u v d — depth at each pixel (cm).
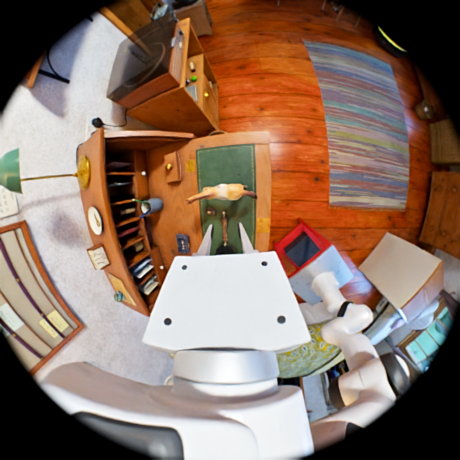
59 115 17.2
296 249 101.7
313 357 81.1
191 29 27.3
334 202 103.7
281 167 107.8
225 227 52.4
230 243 56.2
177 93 42.2
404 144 55.7
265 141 41.4
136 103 41.3
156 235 64.5
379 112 57.0
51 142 18.5
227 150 45.3
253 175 46.1
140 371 46.9
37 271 16.1
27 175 13.0
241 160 45.4
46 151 17.7
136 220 55.1
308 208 112.5
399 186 73.2
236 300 8.2
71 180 30.7
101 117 36.0
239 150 44.4
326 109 78.0
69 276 29.0
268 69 76.3
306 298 70.4
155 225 62.7
